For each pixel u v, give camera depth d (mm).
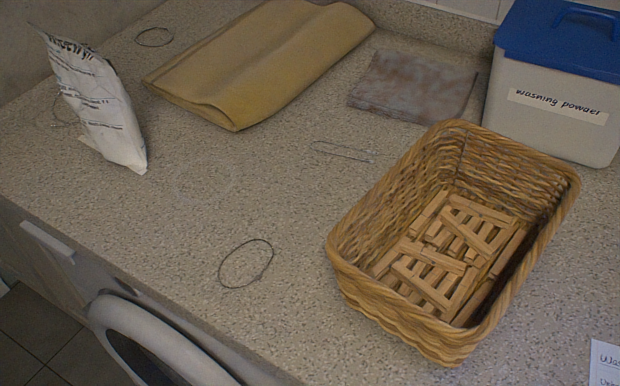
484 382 531
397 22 936
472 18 864
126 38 977
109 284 930
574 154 711
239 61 882
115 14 996
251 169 741
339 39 894
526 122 713
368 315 570
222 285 616
